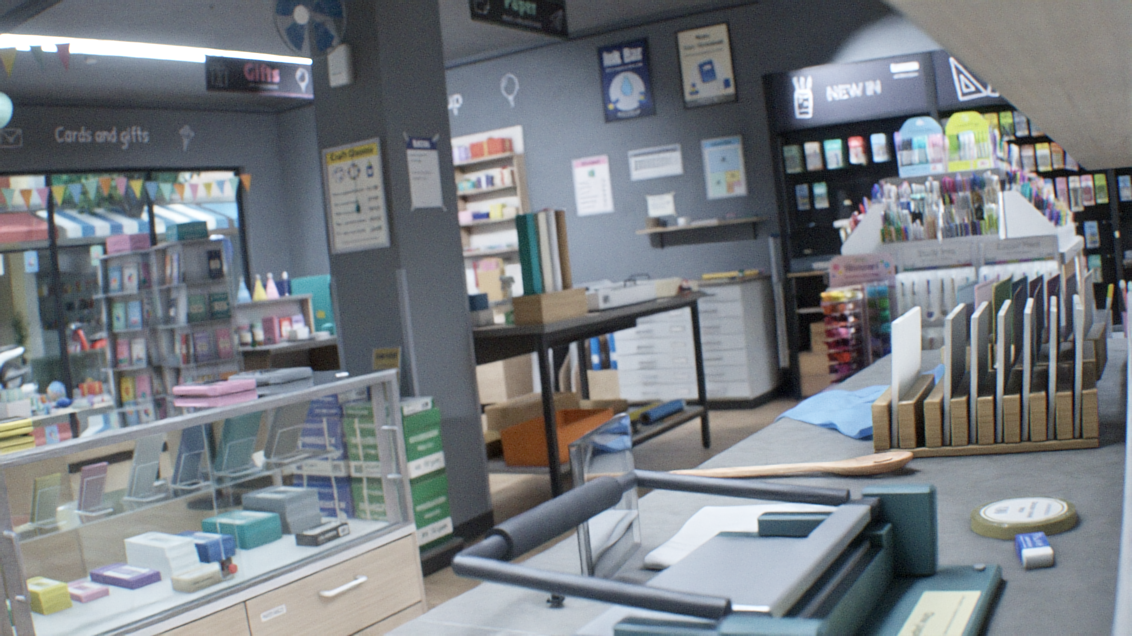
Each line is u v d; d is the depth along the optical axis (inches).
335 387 96.23
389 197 172.37
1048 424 44.25
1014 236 155.44
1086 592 26.53
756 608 21.84
